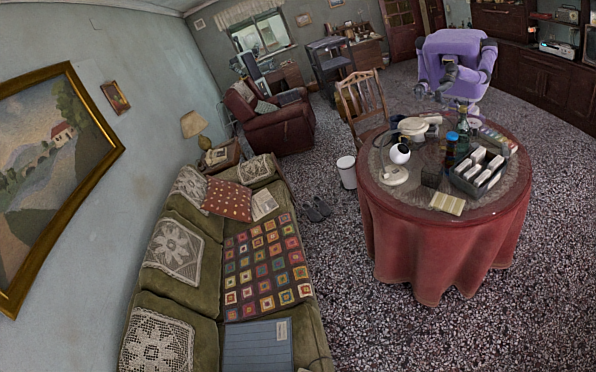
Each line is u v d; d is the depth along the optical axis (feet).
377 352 3.478
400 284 4.346
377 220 3.323
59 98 2.724
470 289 3.254
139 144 5.038
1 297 1.038
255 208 5.595
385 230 3.290
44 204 2.119
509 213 2.232
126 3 5.361
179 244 3.649
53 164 2.438
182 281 3.221
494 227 2.321
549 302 2.564
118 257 3.276
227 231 5.312
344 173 6.667
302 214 6.974
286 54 14.497
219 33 12.824
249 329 3.257
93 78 3.759
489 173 2.397
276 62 14.695
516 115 6.612
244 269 4.272
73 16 3.090
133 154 4.699
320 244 5.908
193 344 2.660
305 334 2.982
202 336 2.891
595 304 1.896
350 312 4.286
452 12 9.790
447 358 2.888
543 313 2.506
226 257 4.660
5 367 0.687
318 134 10.442
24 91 1.948
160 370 1.954
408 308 3.900
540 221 3.756
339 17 13.527
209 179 5.568
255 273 4.118
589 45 3.115
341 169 6.621
